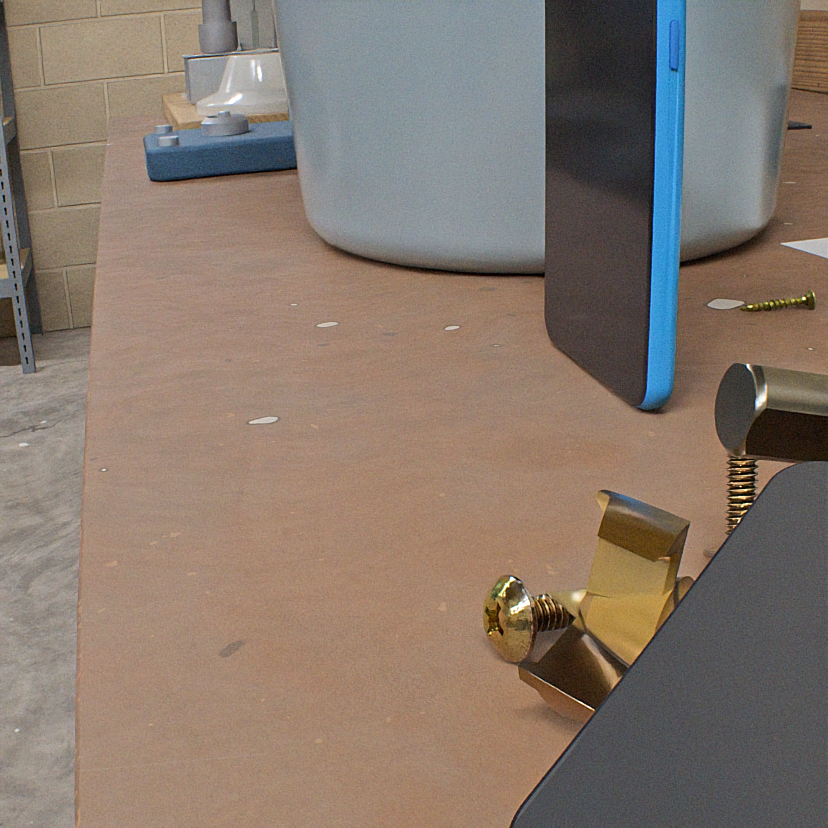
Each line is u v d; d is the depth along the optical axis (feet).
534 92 1.239
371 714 0.550
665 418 0.908
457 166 1.298
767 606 0.341
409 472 0.828
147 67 11.631
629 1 0.830
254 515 0.770
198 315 1.269
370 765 0.512
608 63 0.883
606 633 0.521
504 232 1.317
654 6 0.792
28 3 11.078
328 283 1.380
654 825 0.280
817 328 1.126
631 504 0.526
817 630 0.335
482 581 0.671
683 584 0.518
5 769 5.083
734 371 0.467
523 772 0.502
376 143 1.340
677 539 0.499
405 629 0.624
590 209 0.959
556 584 0.664
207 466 0.855
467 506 0.770
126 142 3.067
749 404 0.451
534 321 1.185
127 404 0.996
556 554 0.699
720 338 1.105
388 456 0.858
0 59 11.175
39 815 4.771
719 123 1.302
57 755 5.192
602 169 0.924
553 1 0.978
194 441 0.905
